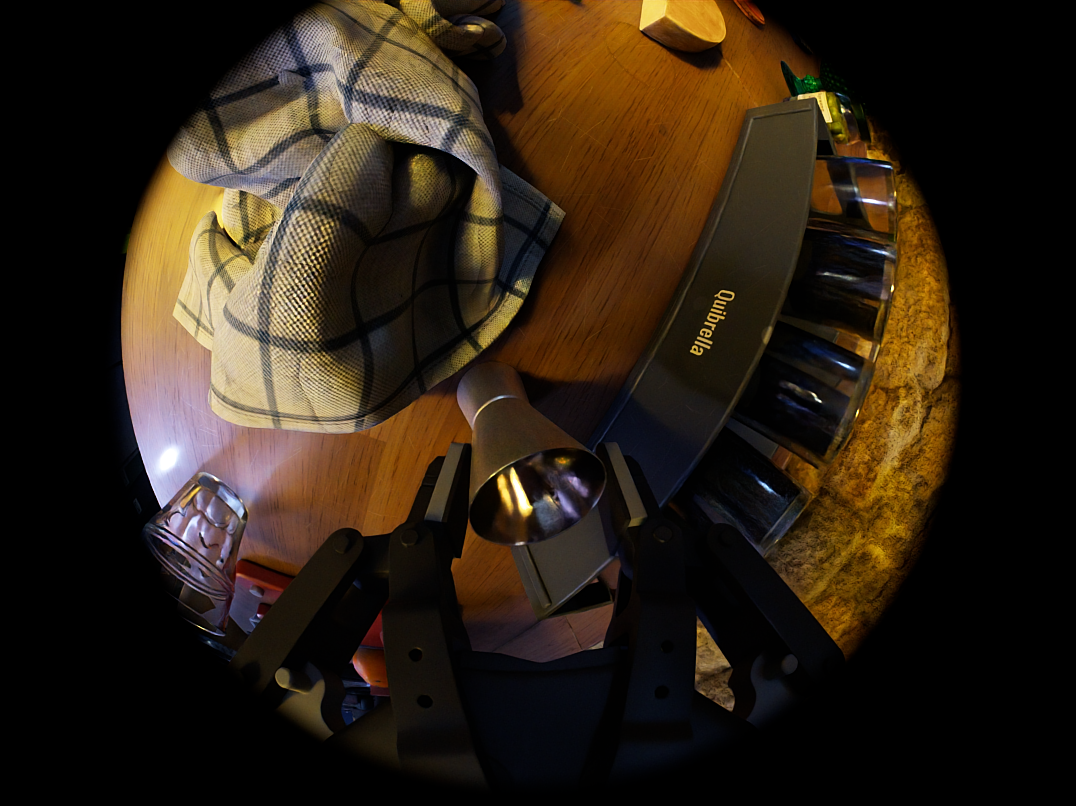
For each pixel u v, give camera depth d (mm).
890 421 110
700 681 147
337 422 73
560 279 134
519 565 190
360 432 127
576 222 124
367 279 67
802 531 161
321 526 139
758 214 112
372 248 60
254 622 130
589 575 134
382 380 77
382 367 75
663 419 140
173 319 58
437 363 110
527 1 55
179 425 73
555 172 110
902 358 104
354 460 132
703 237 149
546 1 56
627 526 64
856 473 136
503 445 75
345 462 130
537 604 154
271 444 108
